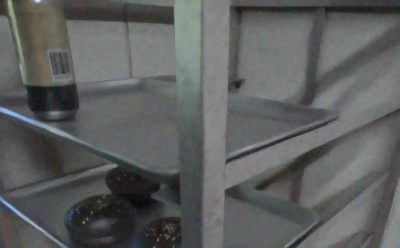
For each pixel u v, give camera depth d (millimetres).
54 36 434
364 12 744
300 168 961
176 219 476
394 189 797
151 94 694
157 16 829
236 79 957
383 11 721
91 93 649
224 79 225
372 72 773
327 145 899
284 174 1014
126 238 527
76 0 678
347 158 877
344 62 804
